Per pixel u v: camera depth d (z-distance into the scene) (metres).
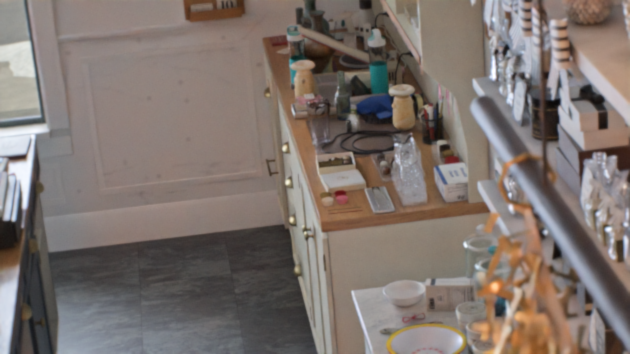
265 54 7.353
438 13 5.148
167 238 7.674
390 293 4.812
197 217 7.658
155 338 6.715
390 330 4.630
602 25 2.948
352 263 5.428
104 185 7.556
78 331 6.834
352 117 6.101
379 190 5.544
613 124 3.400
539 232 3.982
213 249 7.511
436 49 5.191
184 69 7.404
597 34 2.900
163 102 7.449
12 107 9.697
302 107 6.422
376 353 4.516
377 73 6.460
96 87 7.387
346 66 6.886
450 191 5.407
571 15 2.947
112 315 6.950
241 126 7.534
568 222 0.790
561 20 2.878
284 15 7.366
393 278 5.466
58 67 7.317
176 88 7.432
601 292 0.722
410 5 5.644
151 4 7.277
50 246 7.626
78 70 7.349
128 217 7.619
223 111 7.498
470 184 5.374
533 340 0.836
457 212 5.401
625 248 3.117
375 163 5.809
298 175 6.110
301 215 6.219
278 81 6.773
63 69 7.339
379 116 6.193
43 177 7.514
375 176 5.693
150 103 7.444
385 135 6.052
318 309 5.923
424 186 5.570
